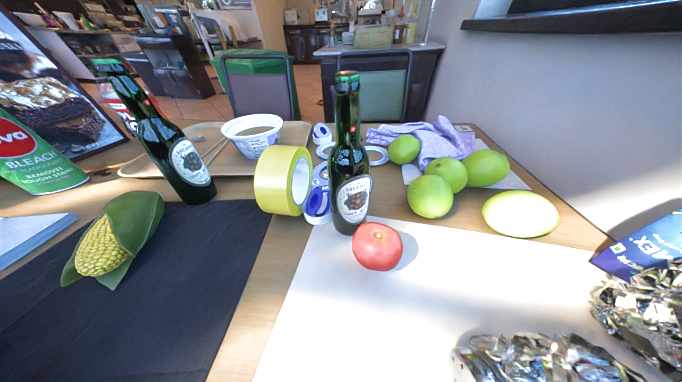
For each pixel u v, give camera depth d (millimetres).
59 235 337
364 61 1098
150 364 205
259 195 280
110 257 254
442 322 216
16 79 443
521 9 703
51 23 4129
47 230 331
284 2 5891
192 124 695
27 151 384
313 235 307
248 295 245
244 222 334
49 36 3905
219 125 656
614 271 246
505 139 563
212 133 622
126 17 6438
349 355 198
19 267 299
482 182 352
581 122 393
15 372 215
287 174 267
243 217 344
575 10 434
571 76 418
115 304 248
